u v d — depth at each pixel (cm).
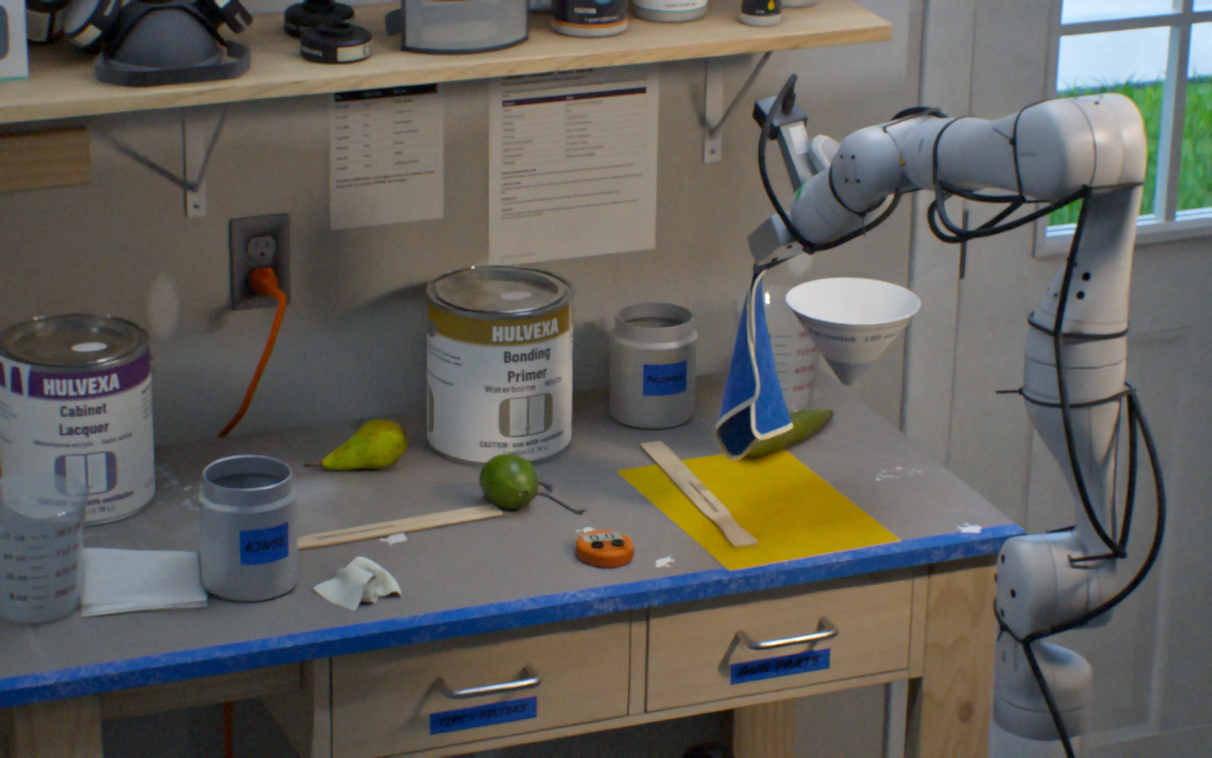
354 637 342.3
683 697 363.1
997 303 430.2
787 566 360.2
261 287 386.5
